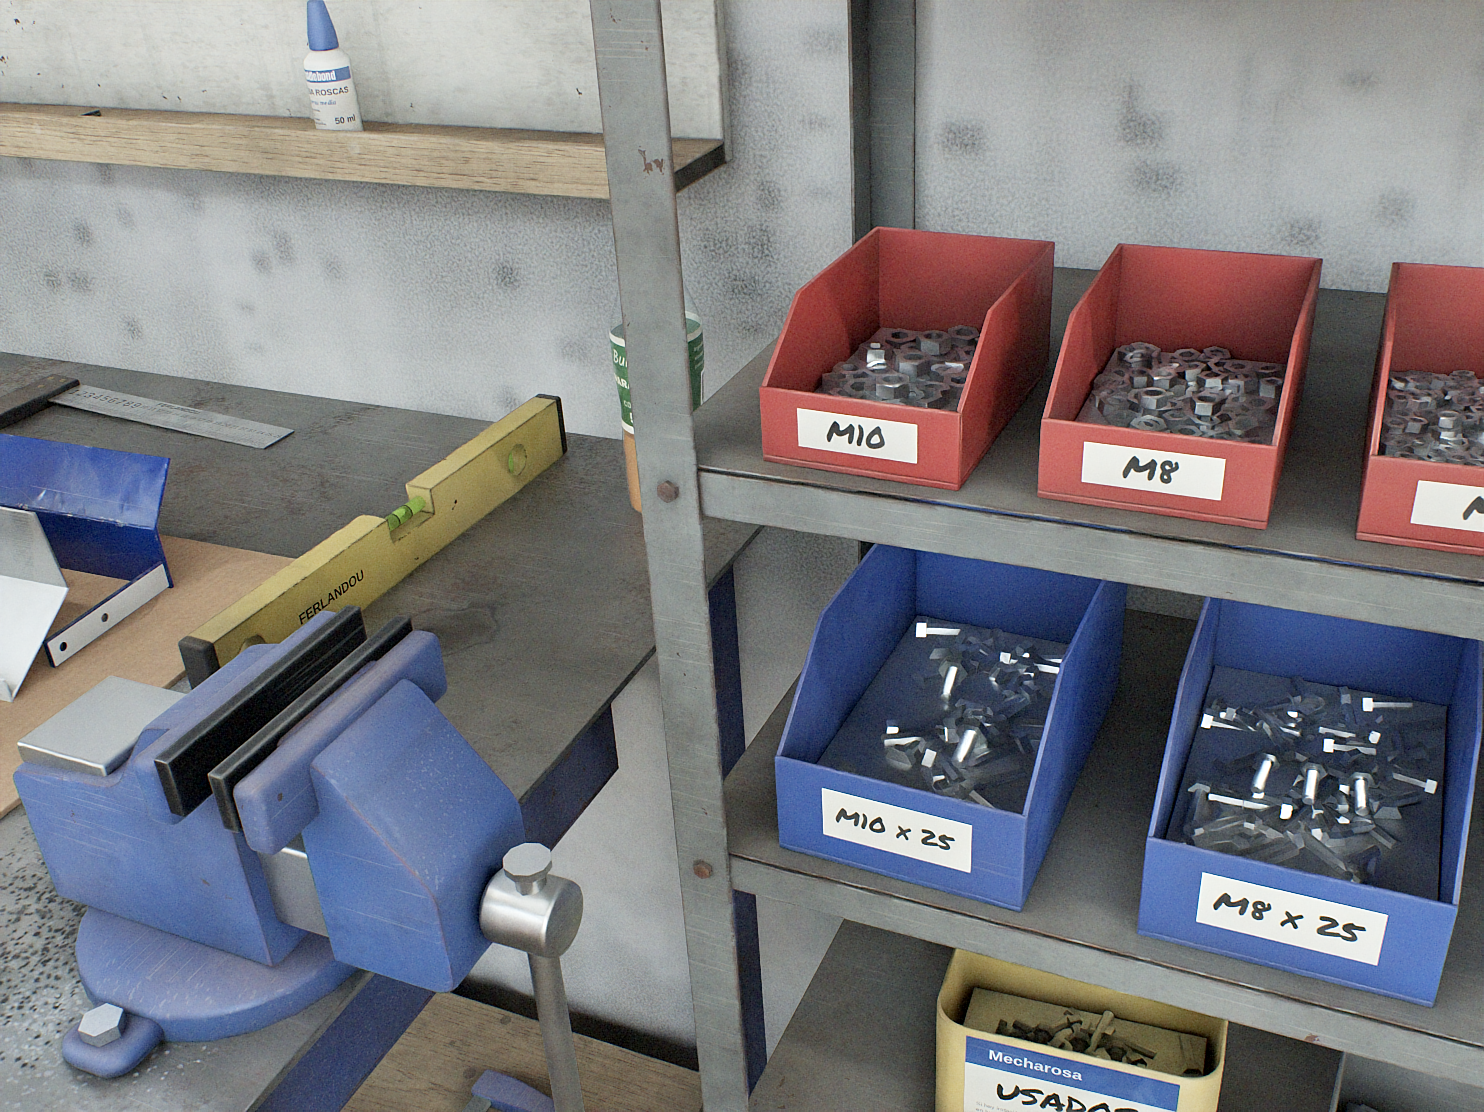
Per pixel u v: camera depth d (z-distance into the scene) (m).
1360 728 0.886
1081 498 0.684
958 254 0.818
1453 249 0.891
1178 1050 1.031
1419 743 0.873
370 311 1.269
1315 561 0.636
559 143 0.967
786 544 1.206
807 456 0.731
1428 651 0.901
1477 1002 0.743
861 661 0.949
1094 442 0.667
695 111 1.020
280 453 1.224
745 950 1.333
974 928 0.823
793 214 1.060
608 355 1.188
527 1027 1.548
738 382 0.838
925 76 0.972
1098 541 0.673
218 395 1.345
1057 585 0.981
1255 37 0.879
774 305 1.102
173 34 1.174
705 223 1.093
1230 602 0.940
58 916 0.740
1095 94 0.933
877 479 0.720
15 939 0.727
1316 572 0.637
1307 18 0.863
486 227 1.176
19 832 0.801
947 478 0.702
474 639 0.950
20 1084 0.646
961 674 0.945
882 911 0.846
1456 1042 0.727
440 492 1.046
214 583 1.024
